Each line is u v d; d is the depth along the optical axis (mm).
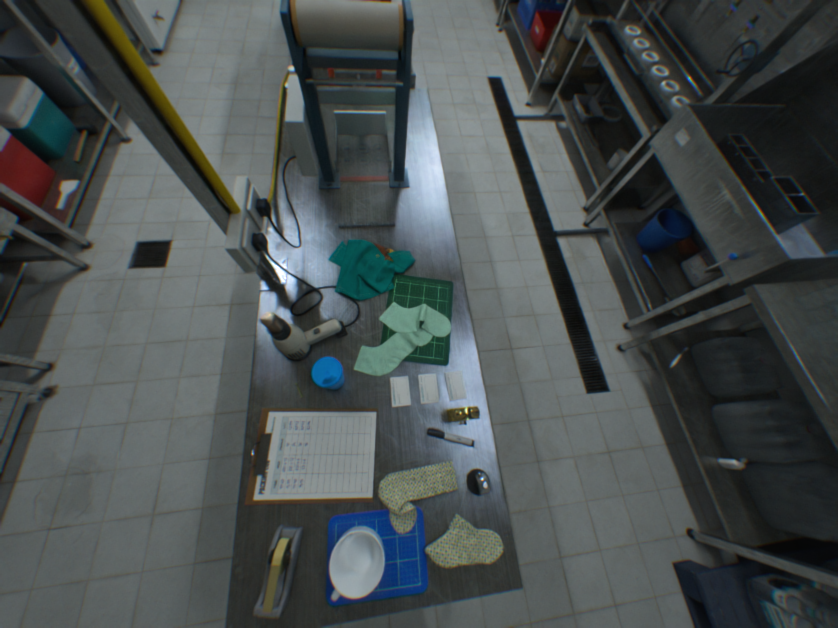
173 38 2691
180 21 2798
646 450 1658
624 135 2387
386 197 1169
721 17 1768
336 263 1033
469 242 2103
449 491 793
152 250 1870
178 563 1297
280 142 1233
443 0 3382
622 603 1381
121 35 399
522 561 1410
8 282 1594
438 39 3066
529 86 2888
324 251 1050
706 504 1578
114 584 1253
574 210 2310
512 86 2864
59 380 1534
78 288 1728
